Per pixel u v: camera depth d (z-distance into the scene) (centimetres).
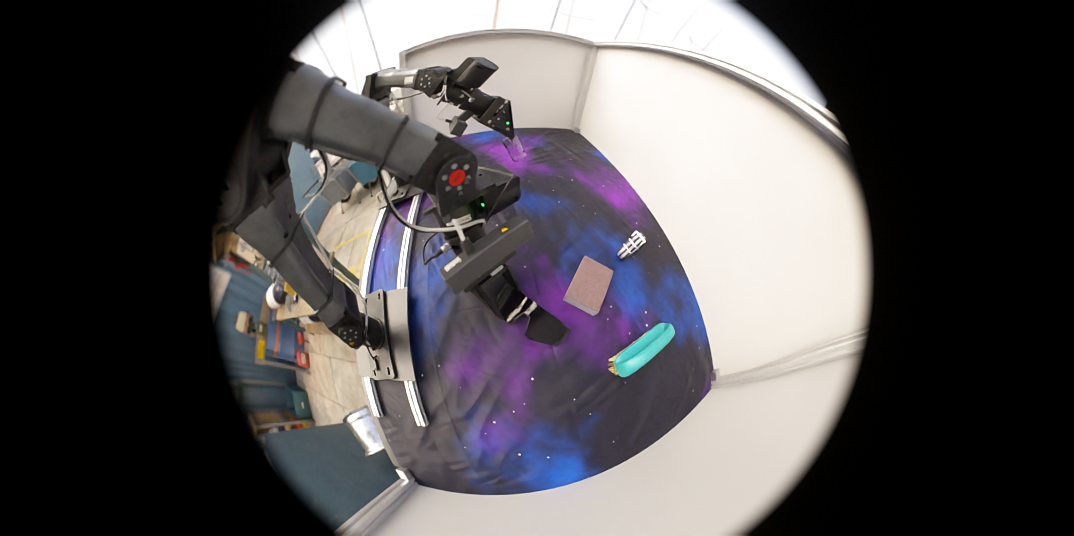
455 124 22.9
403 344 25.1
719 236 28.7
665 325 30.1
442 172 13.6
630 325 34.6
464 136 66.8
